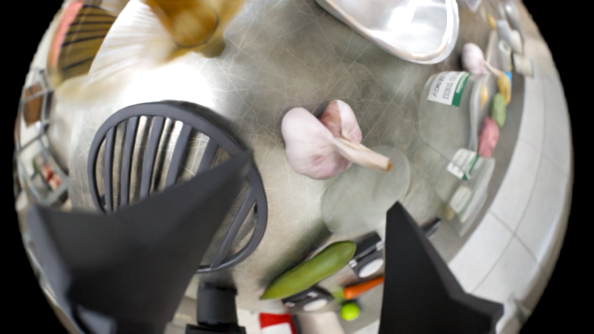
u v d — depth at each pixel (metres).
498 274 0.137
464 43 0.129
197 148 0.117
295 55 0.106
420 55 0.086
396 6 0.096
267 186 0.146
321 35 0.103
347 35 0.106
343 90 0.126
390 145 0.164
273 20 0.091
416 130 0.166
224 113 0.112
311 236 0.191
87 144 0.078
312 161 0.104
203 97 0.103
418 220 0.268
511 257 0.124
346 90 0.127
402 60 0.125
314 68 0.114
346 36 0.107
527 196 0.139
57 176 0.419
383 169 0.080
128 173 0.091
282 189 0.152
